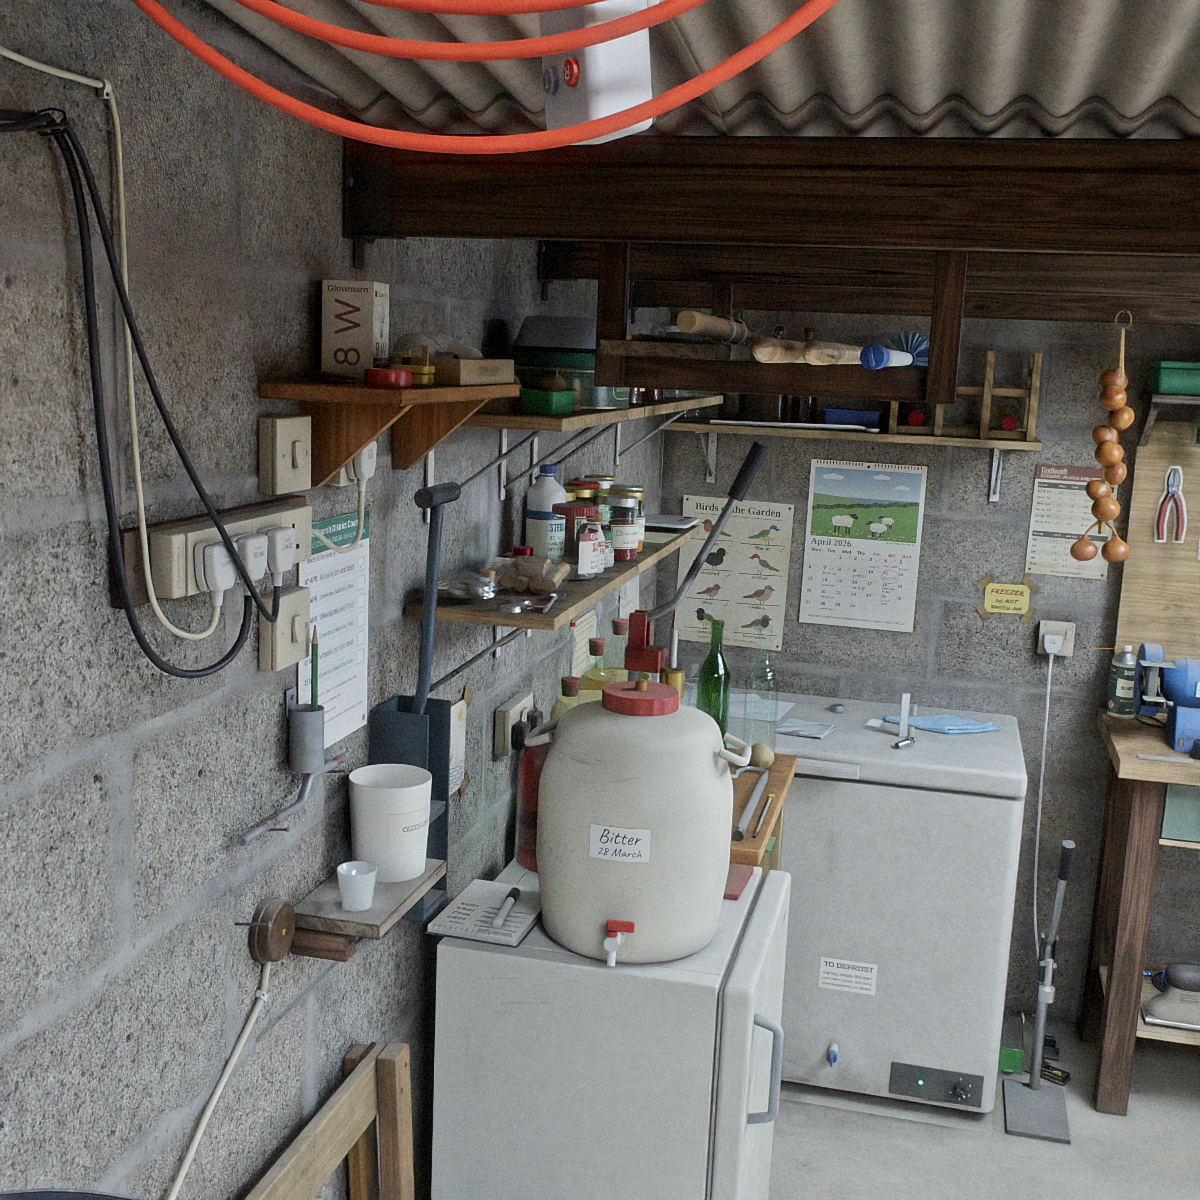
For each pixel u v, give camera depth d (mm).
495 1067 2126
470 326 2219
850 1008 3279
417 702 1968
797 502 3738
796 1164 3061
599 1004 2067
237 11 1369
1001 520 3619
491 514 2398
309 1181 1742
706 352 1574
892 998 3251
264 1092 1723
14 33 1113
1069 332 3506
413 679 2101
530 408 1999
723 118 1591
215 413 1469
